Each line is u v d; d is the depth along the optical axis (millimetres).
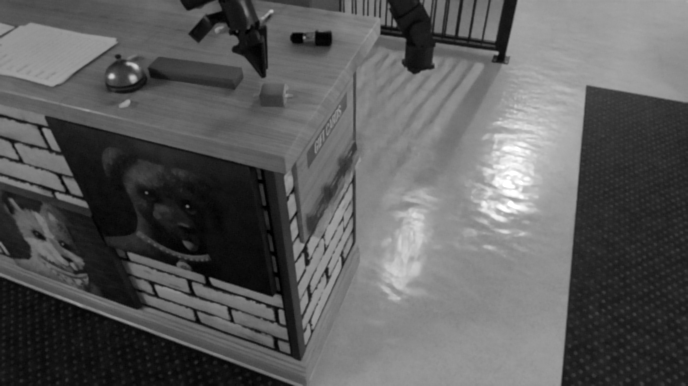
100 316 1816
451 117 2585
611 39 3081
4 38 1302
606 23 3226
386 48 3104
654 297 1792
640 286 1827
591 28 3185
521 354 1662
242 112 1045
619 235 1997
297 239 1274
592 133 2448
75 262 1619
